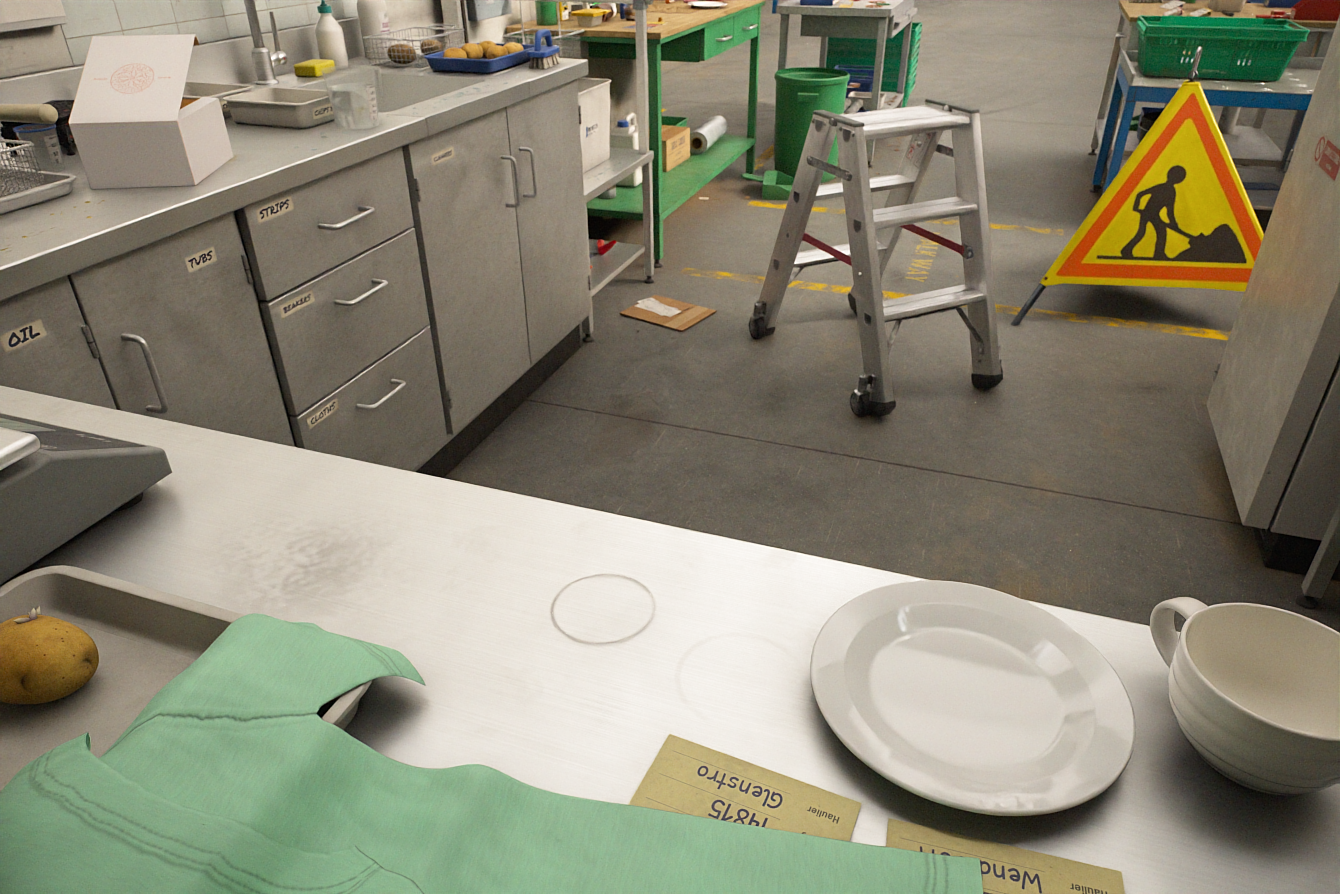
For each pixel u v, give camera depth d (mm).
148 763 418
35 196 1344
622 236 4020
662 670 527
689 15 3655
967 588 561
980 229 2592
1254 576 1987
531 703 506
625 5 3550
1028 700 496
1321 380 1776
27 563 590
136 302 1340
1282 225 2072
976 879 409
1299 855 422
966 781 441
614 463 2406
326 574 604
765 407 2663
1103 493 2267
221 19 2188
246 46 2234
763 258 3764
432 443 2168
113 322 1310
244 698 456
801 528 2151
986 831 434
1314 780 417
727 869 415
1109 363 2895
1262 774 424
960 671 515
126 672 525
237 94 1844
